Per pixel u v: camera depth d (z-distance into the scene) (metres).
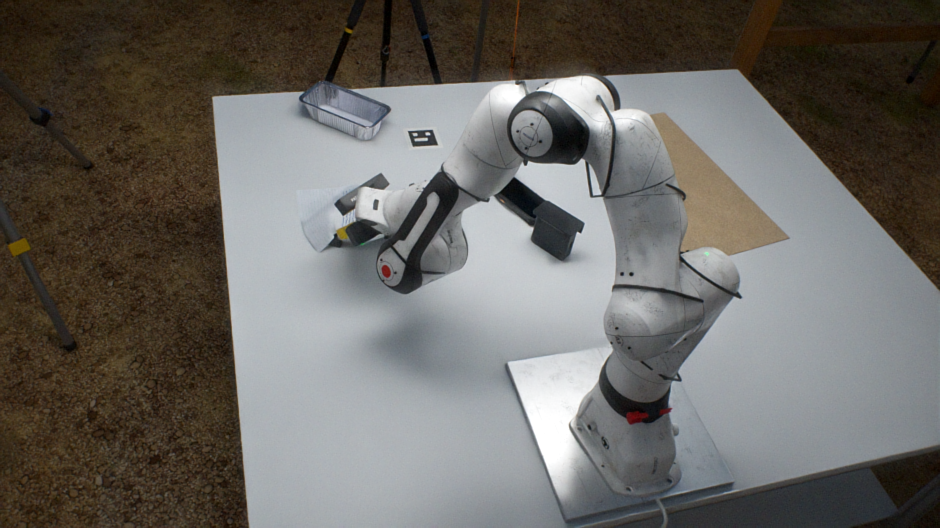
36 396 2.132
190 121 3.076
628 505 1.274
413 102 2.046
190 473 2.028
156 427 2.110
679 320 1.082
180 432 2.108
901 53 4.264
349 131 1.900
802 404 1.485
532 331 1.534
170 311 2.396
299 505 1.221
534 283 1.628
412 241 1.283
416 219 1.267
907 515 1.874
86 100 3.092
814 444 1.422
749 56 3.300
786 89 3.827
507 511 1.256
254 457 1.270
